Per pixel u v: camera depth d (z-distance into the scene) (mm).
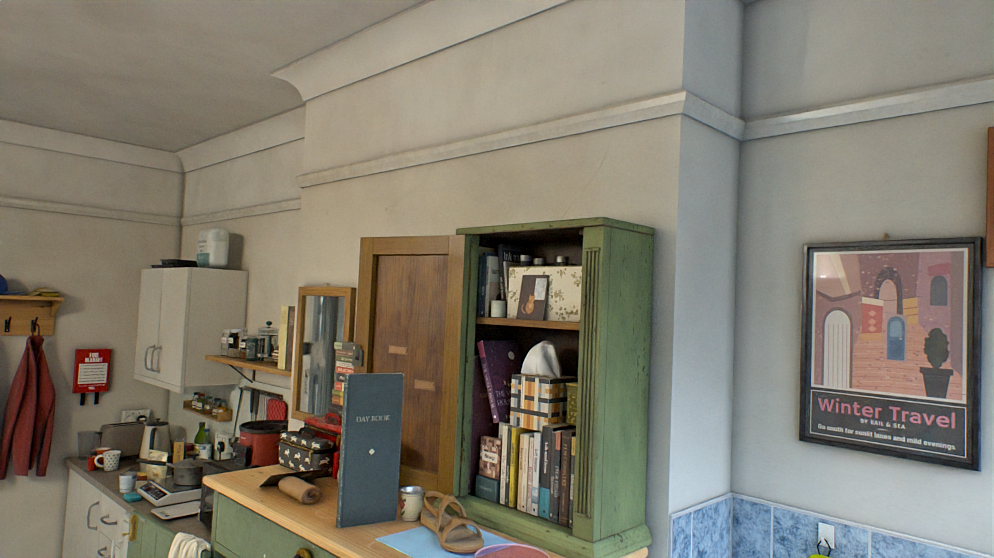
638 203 1492
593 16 1616
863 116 1434
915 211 1364
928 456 1311
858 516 1404
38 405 3590
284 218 3278
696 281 1482
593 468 1295
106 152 3918
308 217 2534
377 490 1462
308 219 2533
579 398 1329
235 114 3212
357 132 2328
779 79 1578
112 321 3960
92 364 3852
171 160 4160
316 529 1406
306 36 2225
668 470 1400
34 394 3560
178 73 2660
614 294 1339
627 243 1373
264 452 2663
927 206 1350
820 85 1511
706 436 1516
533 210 1716
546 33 1722
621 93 1543
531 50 1756
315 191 2509
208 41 2311
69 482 3769
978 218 1291
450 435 1547
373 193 2236
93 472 3506
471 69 1921
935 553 1301
